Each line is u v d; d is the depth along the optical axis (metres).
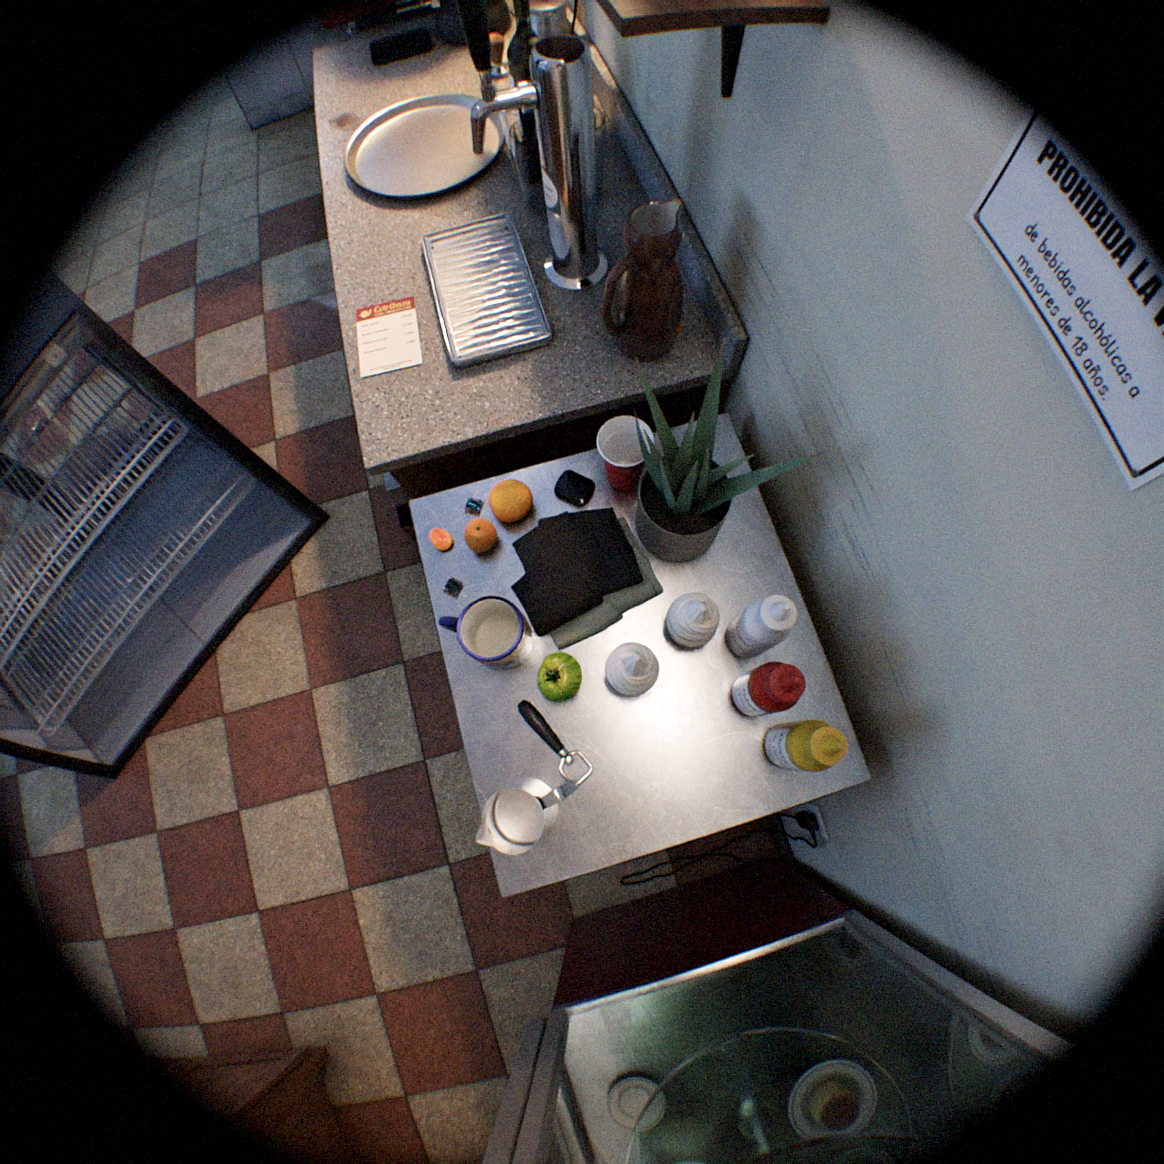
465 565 0.860
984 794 0.581
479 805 0.773
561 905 1.525
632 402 0.917
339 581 1.770
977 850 0.616
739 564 0.852
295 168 2.267
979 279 0.399
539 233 0.984
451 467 0.962
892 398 0.558
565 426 0.945
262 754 1.639
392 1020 1.448
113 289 2.133
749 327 0.831
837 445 0.692
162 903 1.526
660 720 0.796
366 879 1.547
